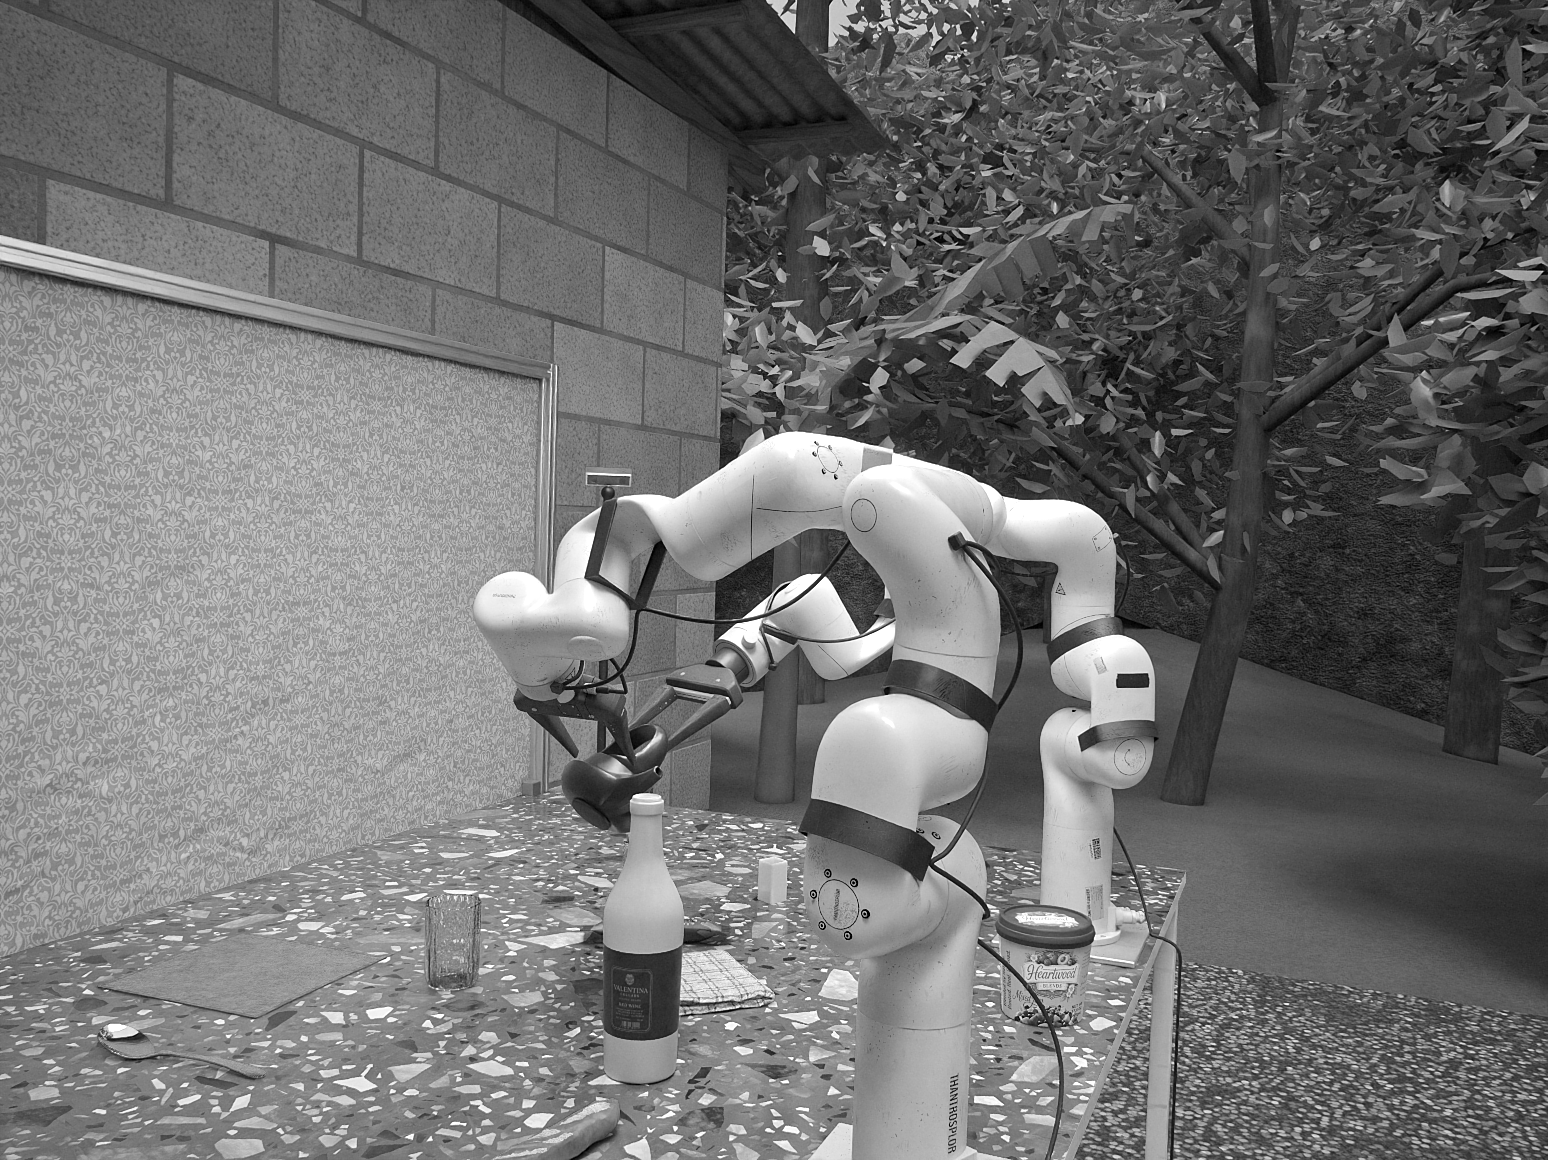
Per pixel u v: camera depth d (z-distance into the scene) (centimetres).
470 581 250.1
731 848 230.1
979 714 105.2
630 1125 123.2
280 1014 147.7
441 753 244.2
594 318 297.1
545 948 173.3
